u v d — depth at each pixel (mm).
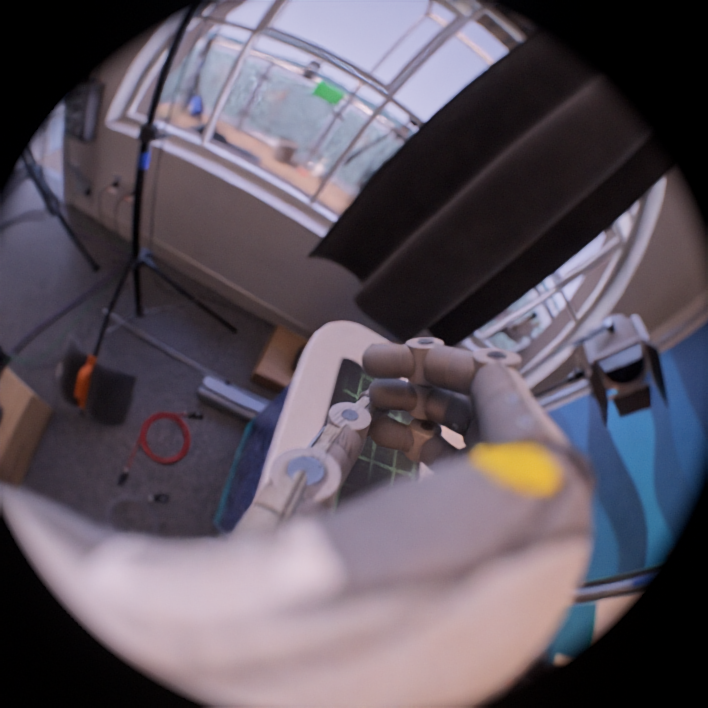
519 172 417
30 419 390
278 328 1230
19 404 347
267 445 551
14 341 464
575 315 1027
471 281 651
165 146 655
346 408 109
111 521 517
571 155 324
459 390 81
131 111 549
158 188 790
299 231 923
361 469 372
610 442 716
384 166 563
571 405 983
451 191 631
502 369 61
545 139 343
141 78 427
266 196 849
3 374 322
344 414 104
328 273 1059
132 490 623
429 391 102
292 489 65
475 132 492
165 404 847
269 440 556
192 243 1015
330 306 1202
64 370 525
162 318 982
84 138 474
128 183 755
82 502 477
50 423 504
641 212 511
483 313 883
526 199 444
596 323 924
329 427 100
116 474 611
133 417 743
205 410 939
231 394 963
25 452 362
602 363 509
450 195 637
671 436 450
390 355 95
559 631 387
